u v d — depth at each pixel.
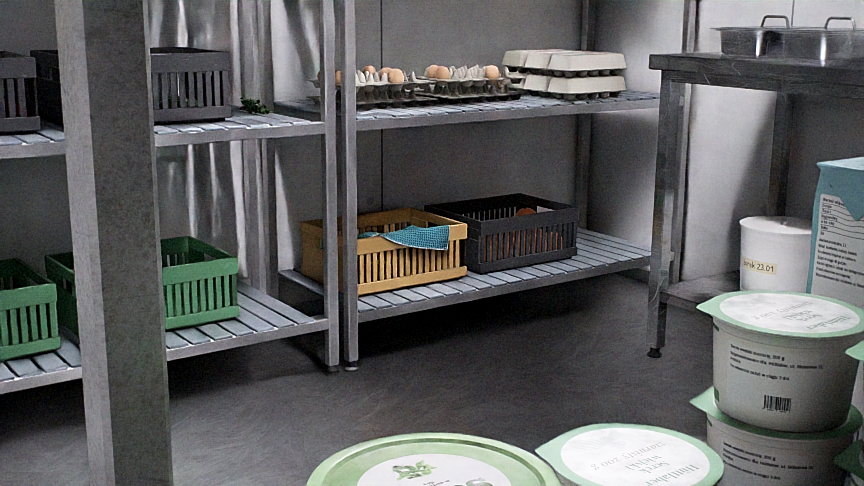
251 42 2.978
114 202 0.425
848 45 2.596
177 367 2.849
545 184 3.787
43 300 2.414
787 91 2.464
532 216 3.230
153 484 0.460
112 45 0.412
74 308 2.531
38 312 2.538
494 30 3.519
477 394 2.671
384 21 3.264
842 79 2.317
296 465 2.261
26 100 2.365
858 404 0.688
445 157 3.503
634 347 3.038
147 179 0.431
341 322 3.250
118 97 0.418
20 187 2.726
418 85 2.961
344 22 2.612
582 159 3.814
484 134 3.580
